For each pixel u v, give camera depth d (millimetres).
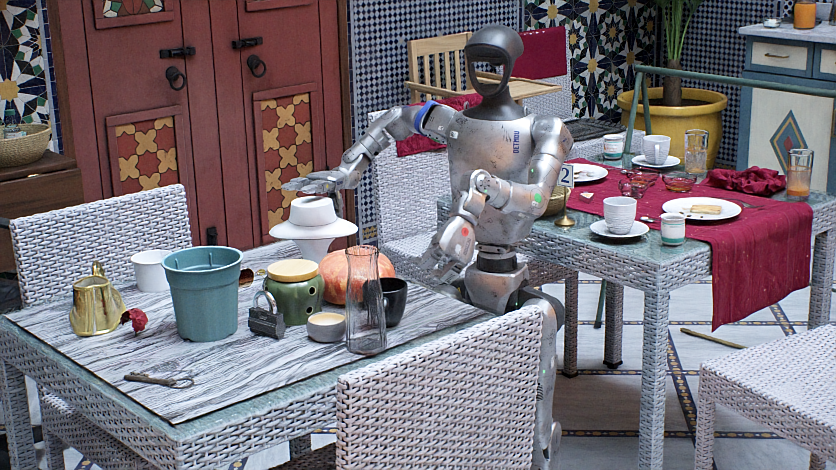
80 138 4328
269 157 4891
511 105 2649
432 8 5285
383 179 3967
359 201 5248
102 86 4342
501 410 2206
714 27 6091
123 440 2188
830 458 2682
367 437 2028
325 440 3626
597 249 2968
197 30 4547
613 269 2940
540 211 2501
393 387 1989
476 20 5475
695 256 2916
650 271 2850
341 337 2389
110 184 4448
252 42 4653
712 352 4188
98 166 4399
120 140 4434
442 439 2117
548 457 2817
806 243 3217
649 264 2848
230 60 4671
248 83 4750
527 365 2221
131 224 3047
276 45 4798
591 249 2979
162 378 2242
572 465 3439
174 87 4489
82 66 4274
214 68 4634
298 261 2531
